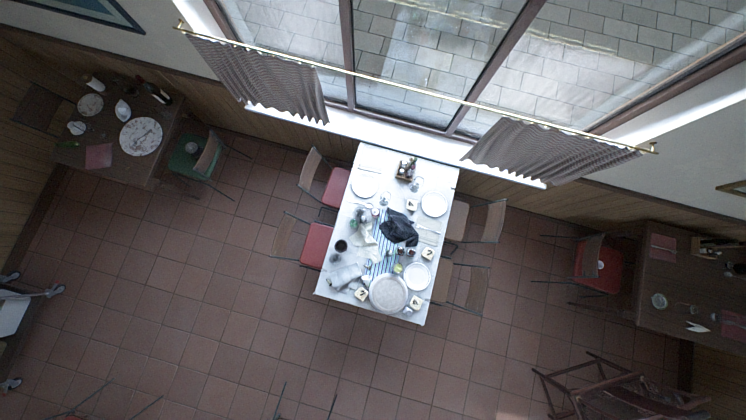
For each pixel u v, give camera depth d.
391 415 2.435
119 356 2.490
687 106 1.146
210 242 2.685
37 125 2.146
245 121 2.449
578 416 2.012
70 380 2.448
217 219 2.726
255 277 2.632
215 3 1.447
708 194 1.578
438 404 2.457
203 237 2.694
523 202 2.497
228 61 1.534
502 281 2.659
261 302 2.592
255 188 2.789
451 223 2.287
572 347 2.562
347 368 2.499
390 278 1.838
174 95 2.142
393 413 2.438
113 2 1.352
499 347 2.552
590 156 1.460
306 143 2.562
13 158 2.376
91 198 2.747
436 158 2.049
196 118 2.384
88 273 2.616
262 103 1.889
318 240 2.245
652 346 2.573
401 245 1.957
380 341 2.546
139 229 2.698
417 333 2.563
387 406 2.448
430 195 2.016
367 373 2.494
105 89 2.096
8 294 2.345
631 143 1.368
